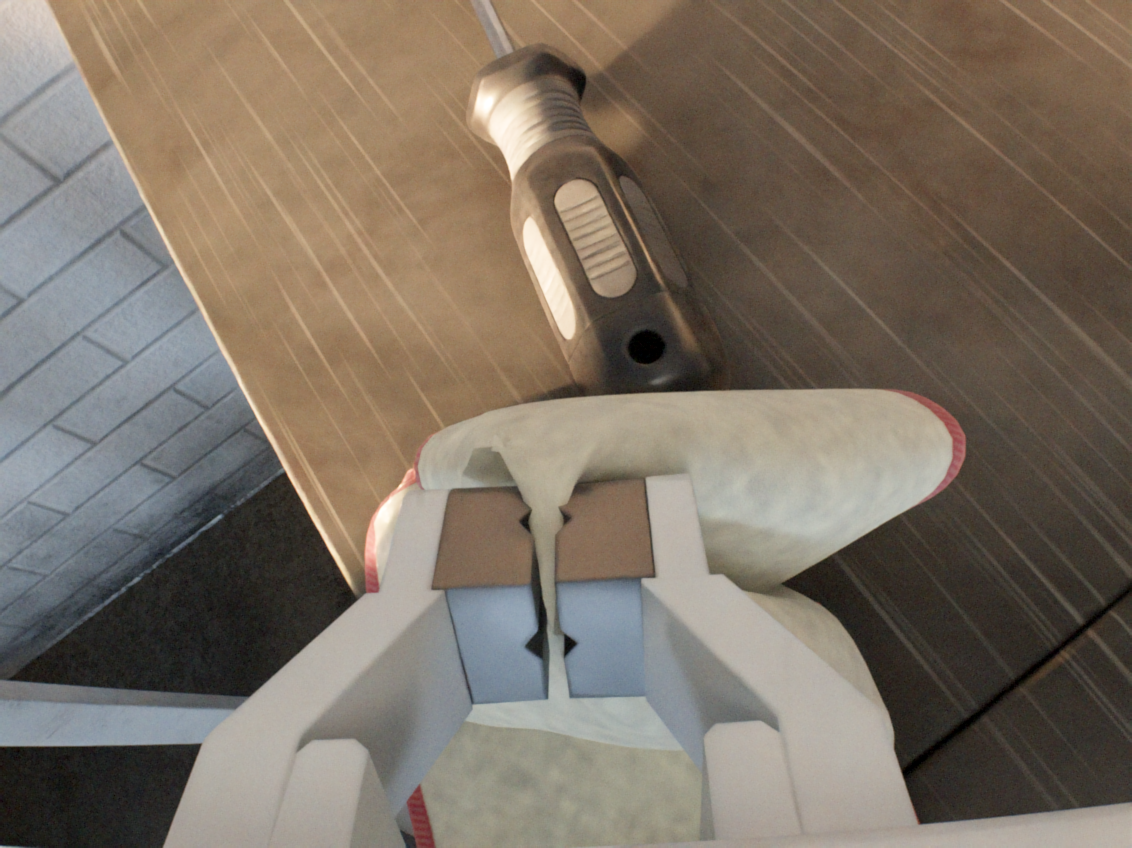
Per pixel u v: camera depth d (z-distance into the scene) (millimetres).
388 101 241
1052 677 158
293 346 219
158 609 1206
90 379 876
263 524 1216
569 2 239
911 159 201
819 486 118
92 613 1221
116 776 1134
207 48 265
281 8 264
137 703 683
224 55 262
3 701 548
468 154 228
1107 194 188
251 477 1198
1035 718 156
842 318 191
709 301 199
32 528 998
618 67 228
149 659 1183
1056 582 164
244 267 231
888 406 140
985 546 169
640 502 87
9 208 675
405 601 77
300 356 218
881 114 206
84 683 1191
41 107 628
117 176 716
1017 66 203
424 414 205
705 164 212
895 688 164
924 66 209
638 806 164
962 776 156
